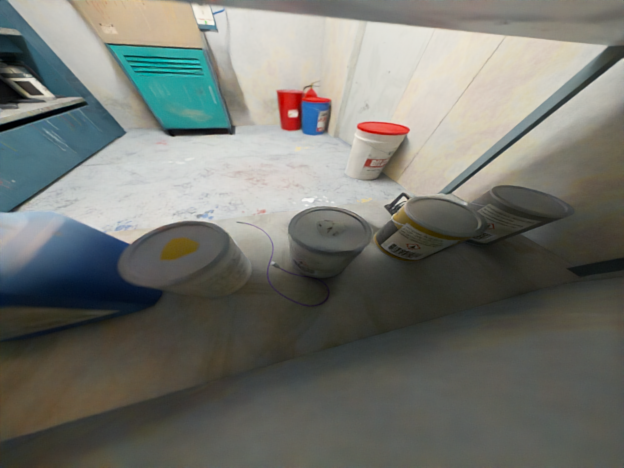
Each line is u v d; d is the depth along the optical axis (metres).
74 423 0.319
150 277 0.244
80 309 0.262
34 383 0.279
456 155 0.777
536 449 0.093
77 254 0.245
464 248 0.524
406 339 0.358
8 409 0.258
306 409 0.184
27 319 0.238
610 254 0.478
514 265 0.483
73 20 1.210
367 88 1.267
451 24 0.246
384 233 0.469
